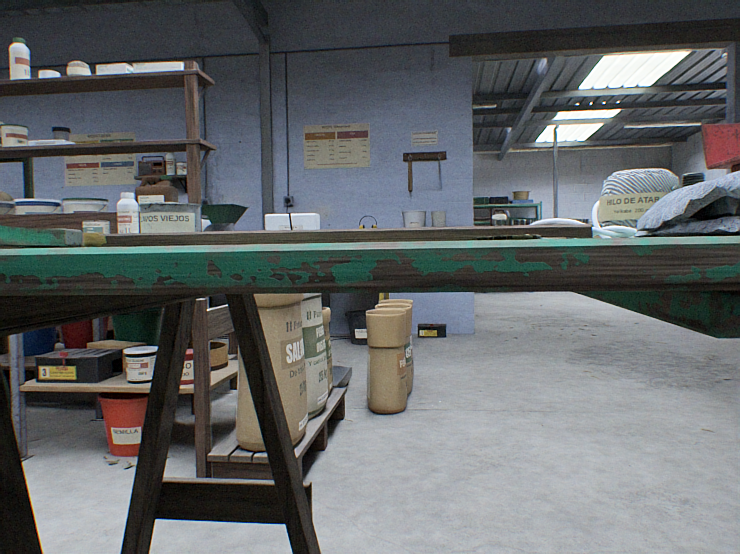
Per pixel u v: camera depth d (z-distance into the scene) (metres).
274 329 1.882
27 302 0.499
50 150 2.906
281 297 1.878
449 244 0.253
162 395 0.973
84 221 2.608
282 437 0.969
